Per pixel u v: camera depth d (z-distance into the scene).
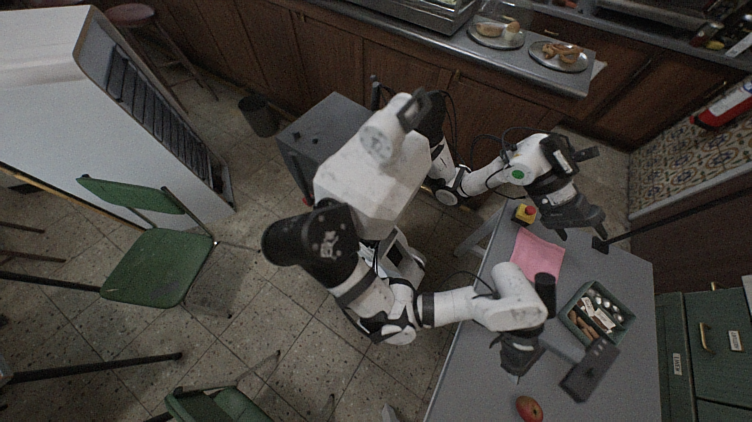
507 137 1.227
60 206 1.633
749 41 1.511
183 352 1.241
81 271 1.419
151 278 1.010
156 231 1.131
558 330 0.739
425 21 1.051
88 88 0.807
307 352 1.278
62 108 0.820
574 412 0.632
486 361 0.681
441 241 1.687
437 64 1.134
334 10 1.188
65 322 1.276
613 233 1.823
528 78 0.947
